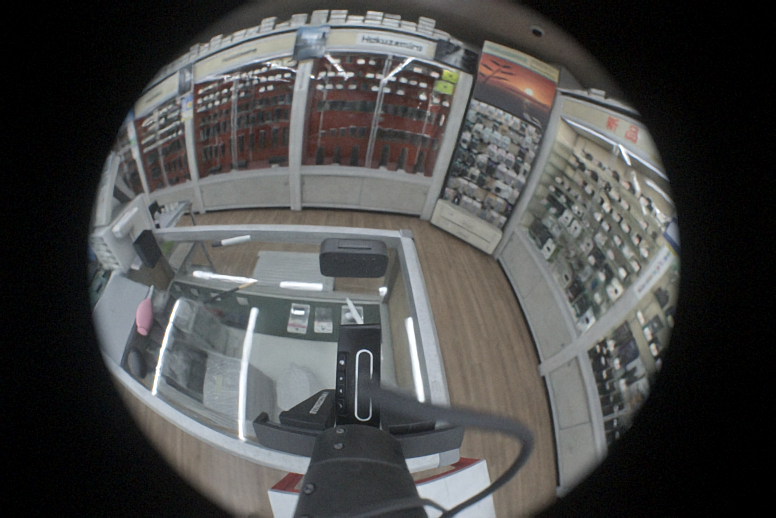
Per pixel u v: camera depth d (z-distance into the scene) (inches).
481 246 81.30
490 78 40.58
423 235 85.42
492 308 64.06
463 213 78.55
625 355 16.38
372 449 2.68
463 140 60.75
